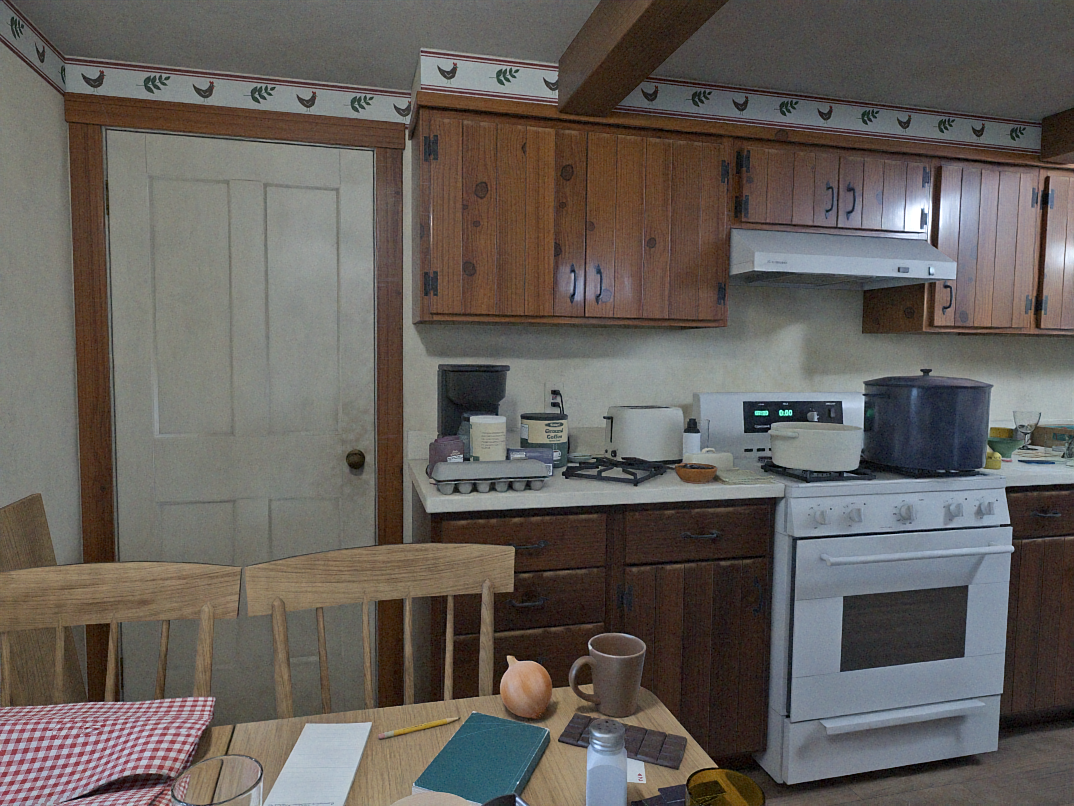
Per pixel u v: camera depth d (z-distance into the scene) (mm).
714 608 1959
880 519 2005
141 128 2063
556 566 1833
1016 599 2229
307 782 822
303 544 2286
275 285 2210
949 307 2414
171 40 1907
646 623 1910
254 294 2185
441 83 1948
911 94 2241
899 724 2056
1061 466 2331
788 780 1973
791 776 1975
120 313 2096
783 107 2215
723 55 1966
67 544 2008
